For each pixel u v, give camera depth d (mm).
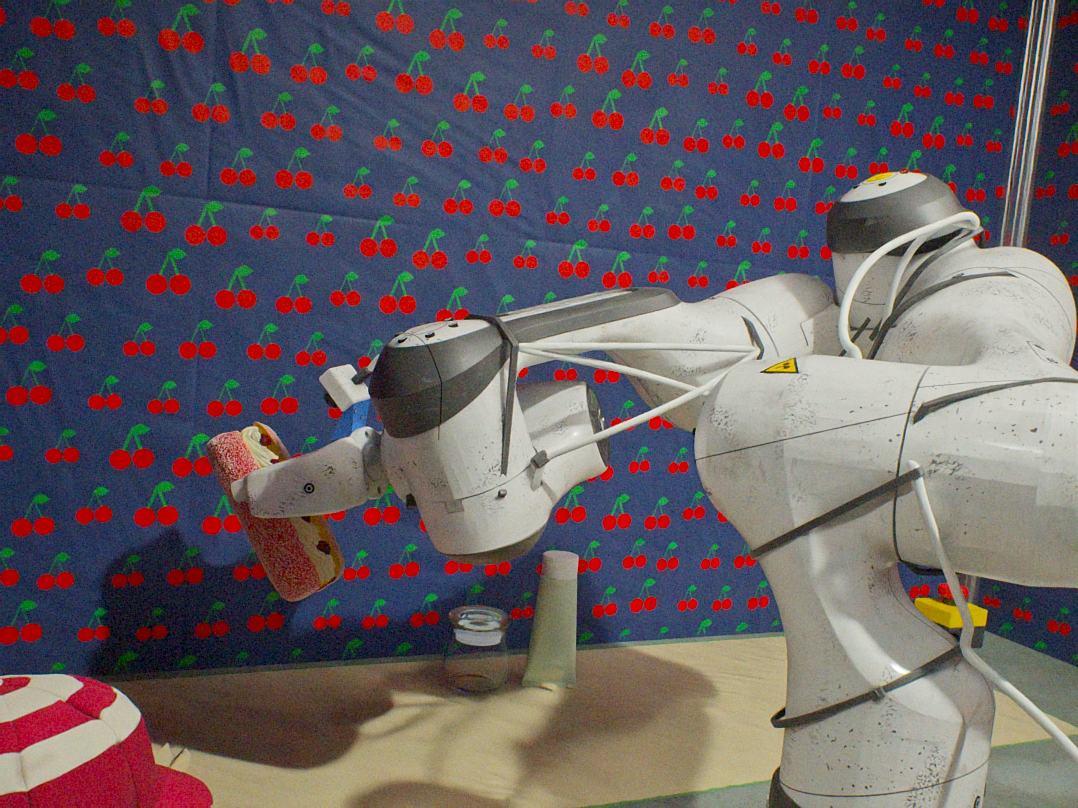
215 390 1050
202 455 1053
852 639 536
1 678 726
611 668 1196
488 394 700
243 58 1020
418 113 1101
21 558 994
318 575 887
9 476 980
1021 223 1463
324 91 1057
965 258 742
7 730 674
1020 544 498
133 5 972
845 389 547
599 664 1206
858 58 1336
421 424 693
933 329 635
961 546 516
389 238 1106
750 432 562
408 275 1120
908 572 1494
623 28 1190
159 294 1016
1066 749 482
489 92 1132
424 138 1108
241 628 1093
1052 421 494
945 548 516
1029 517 490
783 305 841
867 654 534
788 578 558
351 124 1073
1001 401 511
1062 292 696
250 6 1016
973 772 538
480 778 888
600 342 764
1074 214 1399
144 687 1018
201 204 1021
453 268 1141
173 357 1029
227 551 1077
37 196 959
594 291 1218
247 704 1000
